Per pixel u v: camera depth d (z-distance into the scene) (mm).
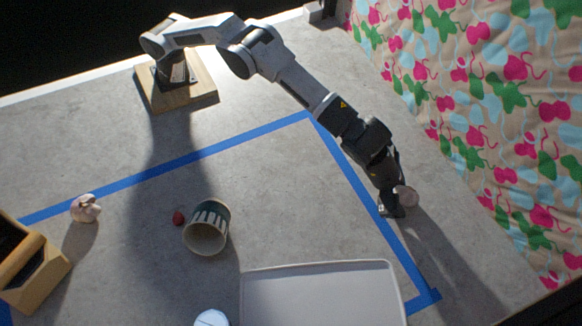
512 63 810
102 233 962
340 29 1299
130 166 1047
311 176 1049
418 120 1133
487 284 933
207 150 1076
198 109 1137
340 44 1269
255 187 1030
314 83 837
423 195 1034
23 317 870
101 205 995
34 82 2235
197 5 2556
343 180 1047
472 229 995
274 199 1016
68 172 1034
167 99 1126
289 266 869
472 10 850
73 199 999
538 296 924
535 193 869
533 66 772
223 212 923
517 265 956
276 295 845
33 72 2267
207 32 885
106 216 982
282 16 1323
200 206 923
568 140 761
